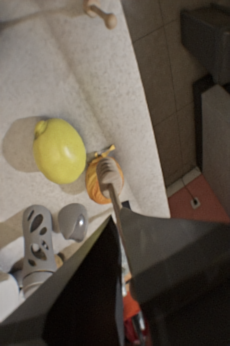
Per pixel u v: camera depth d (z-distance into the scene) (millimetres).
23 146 306
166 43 1199
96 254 76
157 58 1244
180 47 1243
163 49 1218
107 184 158
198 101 1435
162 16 1084
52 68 256
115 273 88
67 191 398
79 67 269
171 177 2043
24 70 242
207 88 1332
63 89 279
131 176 438
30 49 230
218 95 1273
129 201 487
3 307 360
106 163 171
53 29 227
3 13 191
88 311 58
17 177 335
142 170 439
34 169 340
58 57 251
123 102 327
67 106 297
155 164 443
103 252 83
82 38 247
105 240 89
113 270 87
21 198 365
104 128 344
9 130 282
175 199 2026
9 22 200
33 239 340
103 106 319
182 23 1112
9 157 307
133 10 1018
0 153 296
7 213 373
